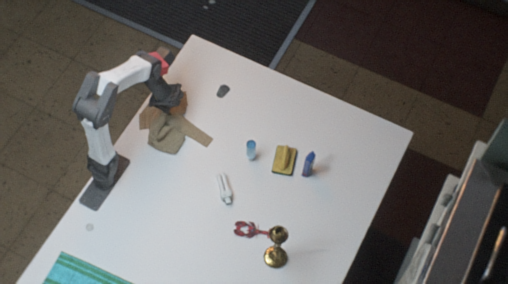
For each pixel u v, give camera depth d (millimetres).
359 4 3644
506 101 3377
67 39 3509
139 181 2281
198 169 2304
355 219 2229
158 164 2311
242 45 3503
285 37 3530
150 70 2093
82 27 3546
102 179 2206
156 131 2318
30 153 3204
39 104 3328
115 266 2144
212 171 2302
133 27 3545
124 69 2013
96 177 2209
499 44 3536
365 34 3553
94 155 2121
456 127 3304
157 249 2172
